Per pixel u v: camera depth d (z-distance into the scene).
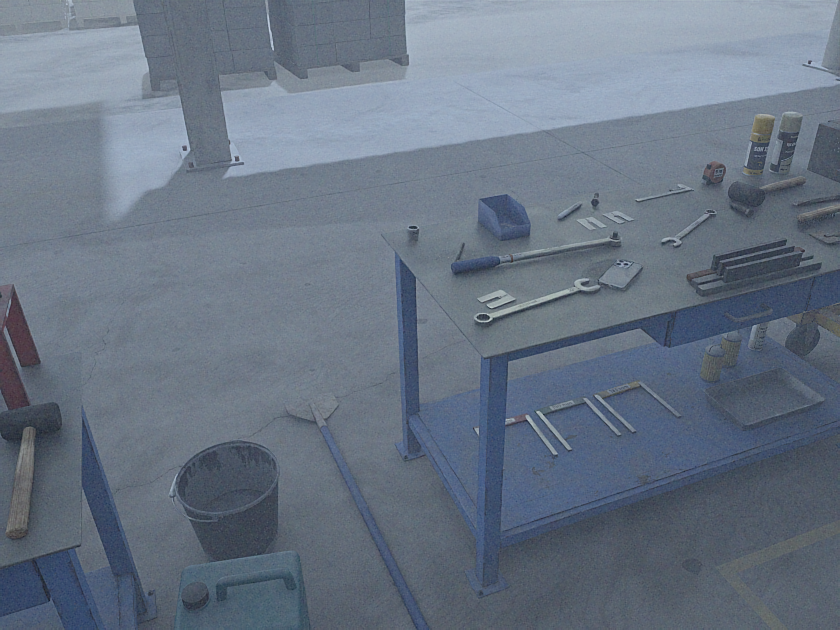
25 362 1.655
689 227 2.195
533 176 4.919
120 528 1.914
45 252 4.081
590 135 5.633
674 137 5.545
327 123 6.050
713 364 2.590
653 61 7.659
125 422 2.800
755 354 2.776
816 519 2.319
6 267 3.934
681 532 2.284
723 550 2.221
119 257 4.009
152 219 4.441
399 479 2.506
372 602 2.089
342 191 4.764
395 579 2.122
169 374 3.062
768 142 2.499
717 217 2.271
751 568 2.164
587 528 2.304
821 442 2.622
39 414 1.429
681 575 2.147
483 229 2.234
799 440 2.376
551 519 2.103
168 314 3.479
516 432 2.422
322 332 3.314
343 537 2.294
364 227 4.278
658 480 2.227
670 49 8.123
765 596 2.081
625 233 2.188
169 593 2.132
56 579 1.271
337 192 4.751
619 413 2.495
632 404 2.535
